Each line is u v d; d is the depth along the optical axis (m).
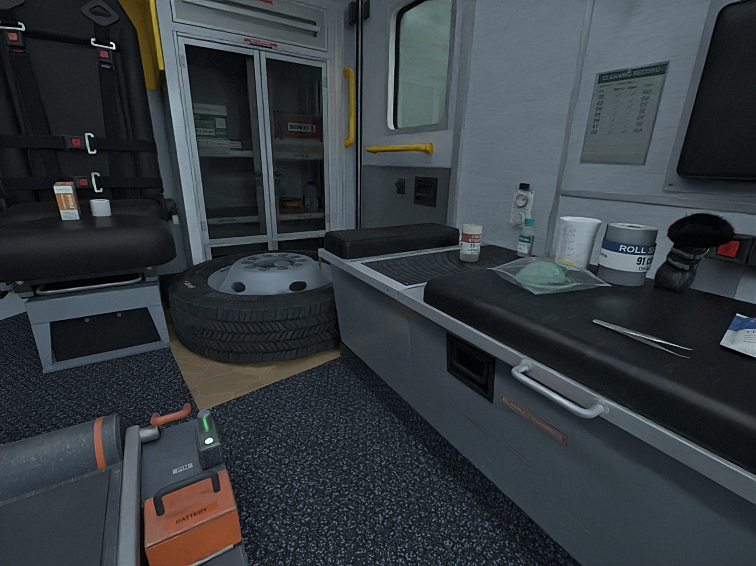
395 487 0.773
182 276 1.383
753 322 0.466
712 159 0.697
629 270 0.653
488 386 0.627
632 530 0.462
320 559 0.627
